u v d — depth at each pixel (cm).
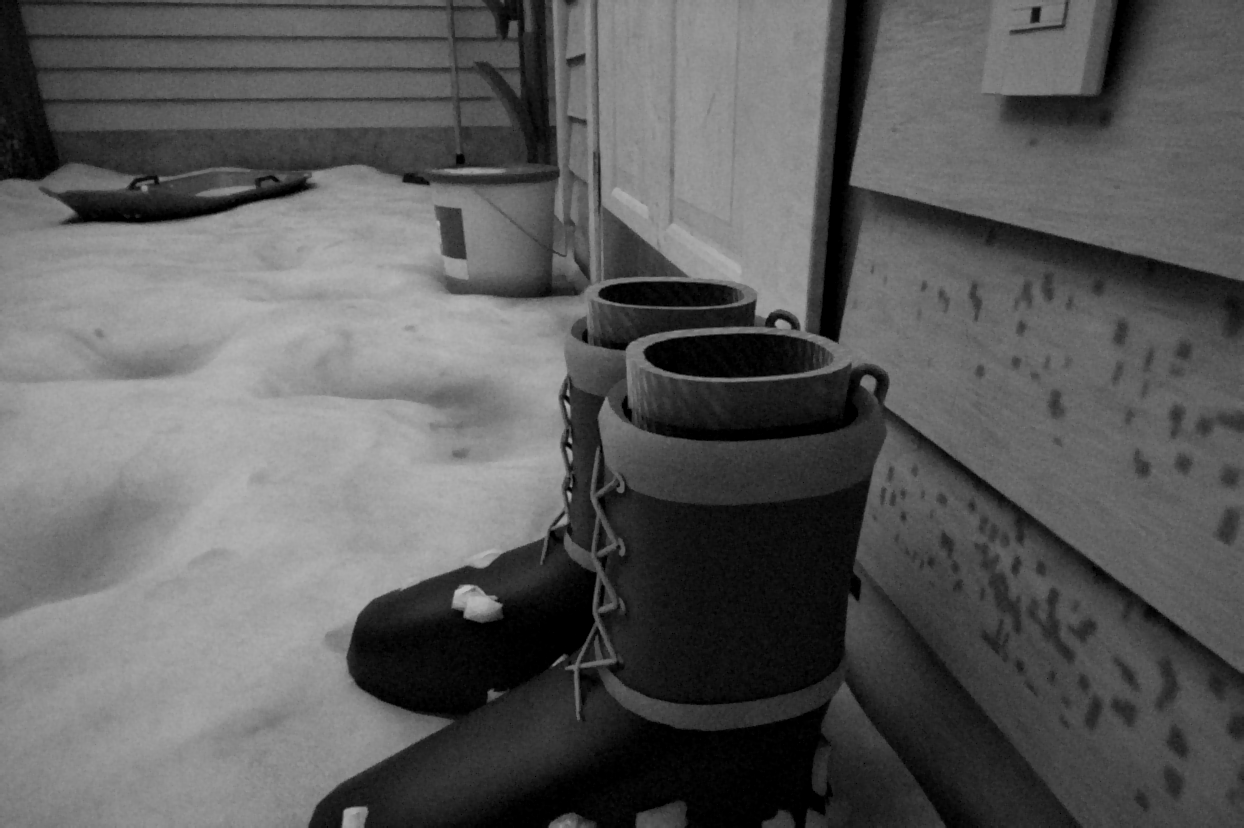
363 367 120.3
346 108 346.8
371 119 349.6
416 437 92.9
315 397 98.8
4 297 149.5
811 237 53.2
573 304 155.0
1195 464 27.6
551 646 49.8
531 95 214.8
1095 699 33.1
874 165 47.1
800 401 32.9
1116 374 31.0
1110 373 31.3
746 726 36.7
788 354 38.5
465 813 37.2
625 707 37.4
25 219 241.3
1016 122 35.2
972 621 41.0
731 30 70.4
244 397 99.9
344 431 90.4
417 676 51.4
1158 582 28.9
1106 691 32.6
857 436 33.2
